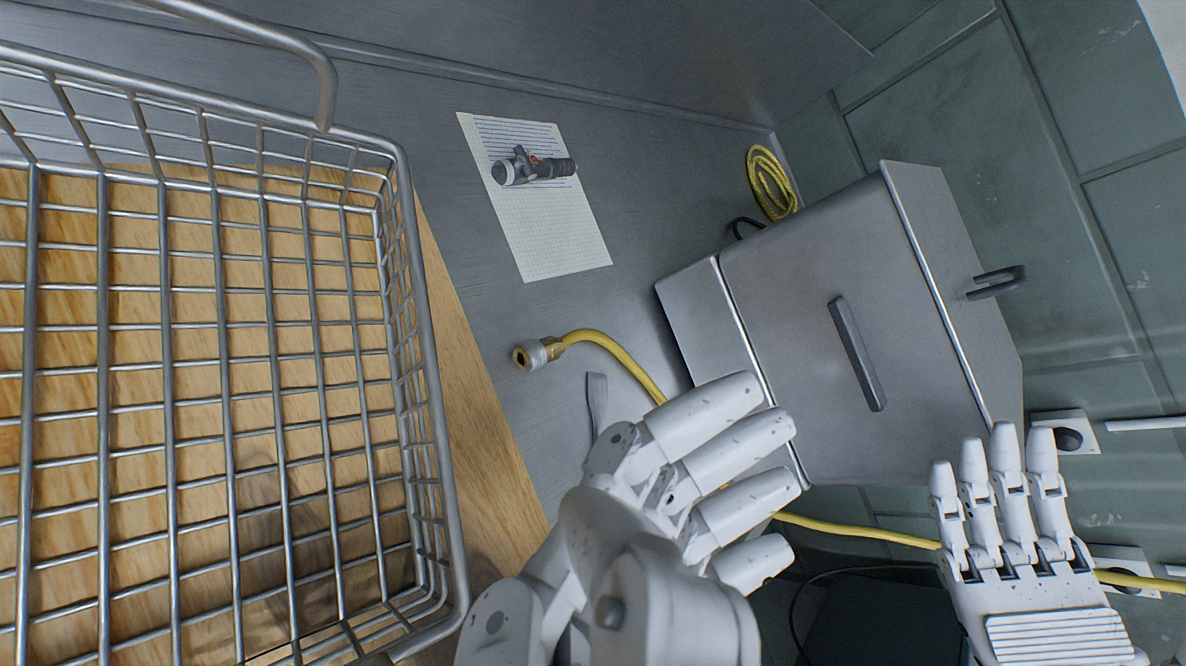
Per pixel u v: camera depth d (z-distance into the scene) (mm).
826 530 513
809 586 1033
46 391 193
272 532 229
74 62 164
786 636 1294
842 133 830
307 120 214
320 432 254
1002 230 708
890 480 358
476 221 369
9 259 196
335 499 250
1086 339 674
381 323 290
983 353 350
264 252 254
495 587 80
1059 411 715
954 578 264
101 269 209
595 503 63
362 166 317
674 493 109
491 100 418
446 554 280
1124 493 693
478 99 407
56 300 202
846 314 333
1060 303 684
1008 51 648
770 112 800
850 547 1062
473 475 306
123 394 207
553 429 362
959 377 303
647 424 100
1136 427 652
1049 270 682
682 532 117
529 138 437
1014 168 678
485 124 404
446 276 334
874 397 330
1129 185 603
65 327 199
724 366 444
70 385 197
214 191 247
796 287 368
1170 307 608
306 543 236
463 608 200
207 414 225
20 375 187
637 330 465
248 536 222
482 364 333
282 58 301
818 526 510
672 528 107
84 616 183
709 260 421
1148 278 614
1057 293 683
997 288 359
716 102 671
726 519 116
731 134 771
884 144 788
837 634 852
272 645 217
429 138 361
